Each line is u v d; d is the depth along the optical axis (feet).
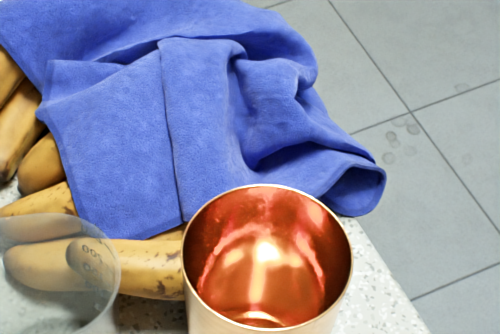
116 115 2.121
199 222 1.839
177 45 2.183
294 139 2.220
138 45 2.258
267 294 2.070
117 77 2.159
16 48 2.243
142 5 2.317
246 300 2.085
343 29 6.715
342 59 6.578
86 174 2.098
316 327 1.747
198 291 1.964
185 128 2.102
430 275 5.769
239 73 2.258
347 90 6.445
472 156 6.222
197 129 2.103
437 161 6.189
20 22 2.244
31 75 2.265
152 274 2.009
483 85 6.527
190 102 2.119
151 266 2.012
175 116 2.110
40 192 2.143
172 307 2.152
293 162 2.269
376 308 2.175
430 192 6.067
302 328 1.721
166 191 2.109
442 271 5.786
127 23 2.321
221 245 1.938
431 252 5.848
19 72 2.272
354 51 6.619
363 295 2.190
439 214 5.988
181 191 2.092
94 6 2.280
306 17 6.754
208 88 2.143
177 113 2.111
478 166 6.184
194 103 2.120
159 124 2.132
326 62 6.558
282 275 2.019
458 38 6.722
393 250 5.843
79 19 2.275
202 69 2.160
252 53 2.376
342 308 2.171
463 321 5.627
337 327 2.147
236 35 2.284
